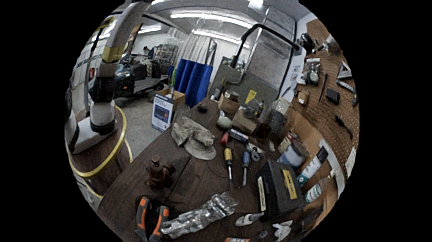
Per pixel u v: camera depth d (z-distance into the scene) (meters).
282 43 0.794
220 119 0.557
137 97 2.418
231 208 0.126
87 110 0.232
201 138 0.385
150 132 1.627
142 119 1.803
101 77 0.170
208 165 0.338
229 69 1.103
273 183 0.234
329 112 0.269
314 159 0.252
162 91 1.660
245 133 0.623
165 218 0.125
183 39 3.779
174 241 0.085
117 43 0.127
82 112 0.210
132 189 0.161
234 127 0.639
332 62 0.151
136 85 1.996
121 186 0.146
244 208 0.221
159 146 0.327
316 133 0.365
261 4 0.533
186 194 0.223
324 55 0.223
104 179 0.239
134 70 1.700
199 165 0.326
